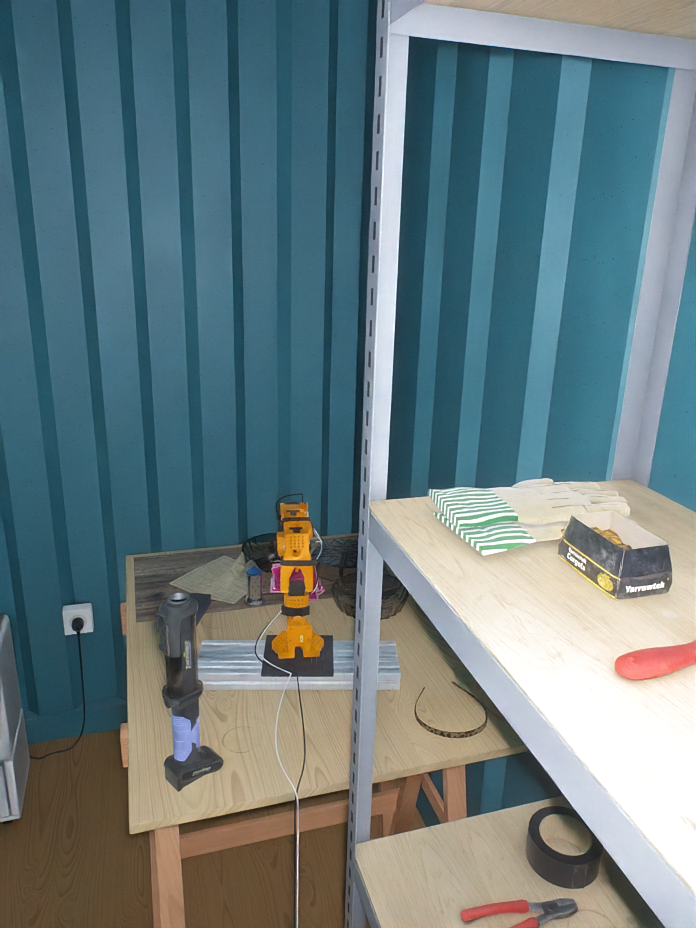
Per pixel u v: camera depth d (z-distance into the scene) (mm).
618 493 1029
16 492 2086
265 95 1987
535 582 760
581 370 1288
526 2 775
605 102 1176
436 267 1828
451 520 856
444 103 1710
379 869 1114
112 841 1987
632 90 1062
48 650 2269
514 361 1440
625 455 1078
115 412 2100
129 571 1937
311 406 2278
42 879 1867
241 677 1454
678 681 600
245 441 2285
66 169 1898
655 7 776
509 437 1480
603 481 1076
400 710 1420
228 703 1423
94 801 2121
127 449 2144
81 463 2152
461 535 842
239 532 2345
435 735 1354
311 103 1996
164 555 2034
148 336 2093
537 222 1327
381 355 909
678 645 628
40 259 1947
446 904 1061
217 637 1646
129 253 1976
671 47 894
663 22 830
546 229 1307
